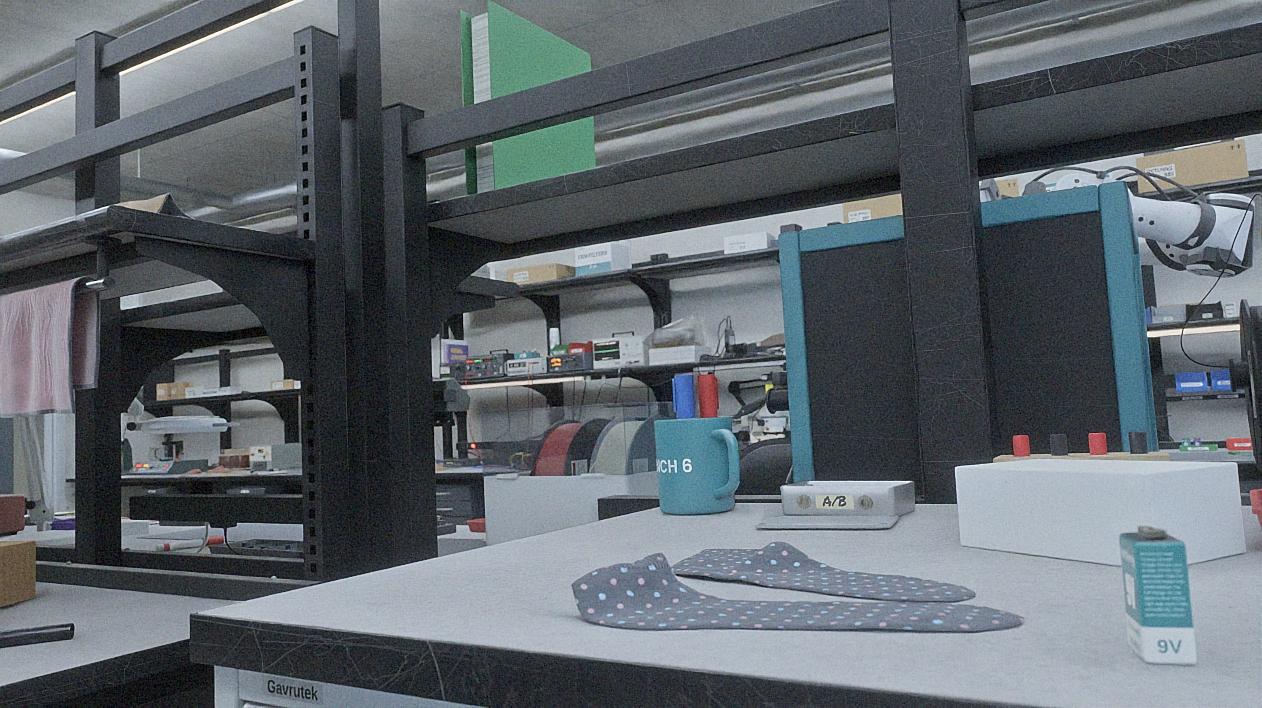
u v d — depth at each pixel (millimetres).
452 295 1428
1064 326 997
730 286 4946
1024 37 4228
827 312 1136
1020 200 1022
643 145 5272
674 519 875
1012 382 1022
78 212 1779
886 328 1097
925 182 940
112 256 1151
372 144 1402
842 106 4666
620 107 1178
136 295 2181
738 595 497
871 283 1109
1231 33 851
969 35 3720
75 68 1808
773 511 902
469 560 675
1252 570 496
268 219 6982
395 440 1312
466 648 417
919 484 1069
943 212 929
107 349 1747
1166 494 514
